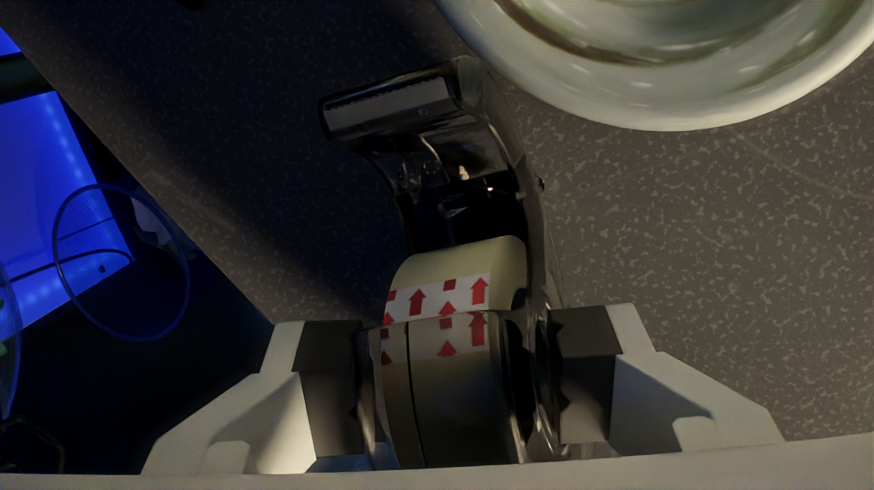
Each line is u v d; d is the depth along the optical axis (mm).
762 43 130
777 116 147
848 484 71
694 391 99
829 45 120
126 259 1389
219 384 1541
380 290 186
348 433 117
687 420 94
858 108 141
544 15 141
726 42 134
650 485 74
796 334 162
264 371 111
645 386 105
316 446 118
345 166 177
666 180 158
